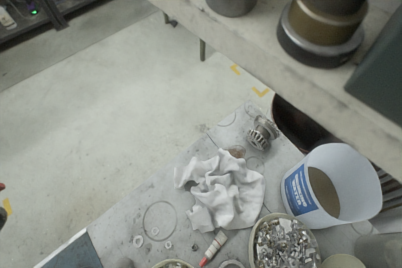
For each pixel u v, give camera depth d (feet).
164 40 6.898
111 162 5.086
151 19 7.340
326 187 1.802
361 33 0.584
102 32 7.039
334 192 1.784
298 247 1.440
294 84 0.622
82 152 5.191
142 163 5.081
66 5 6.903
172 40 6.901
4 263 4.169
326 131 3.588
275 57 0.616
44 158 5.117
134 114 5.673
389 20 0.633
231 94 5.982
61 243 4.327
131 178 4.921
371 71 0.483
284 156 1.991
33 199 4.700
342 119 0.579
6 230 4.425
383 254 1.421
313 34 0.544
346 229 1.721
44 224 4.481
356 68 0.564
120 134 5.411
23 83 6.095
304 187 1.410
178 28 7.152
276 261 1.362
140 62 6.477
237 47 0.695
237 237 1.690
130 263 1.564
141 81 6.159
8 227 4.450
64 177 4.919
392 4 0.690
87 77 6.208
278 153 2.004
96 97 5.902
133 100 5.868
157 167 5.041
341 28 0.512
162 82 6.149
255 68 0.696
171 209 1.778
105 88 6.040
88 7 7.595
